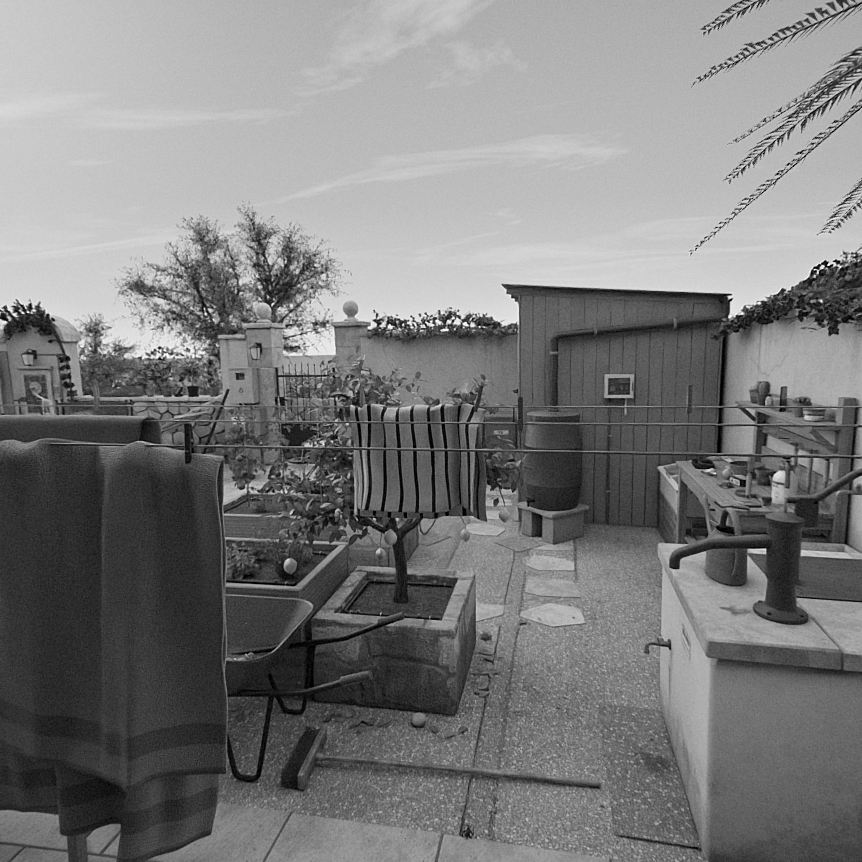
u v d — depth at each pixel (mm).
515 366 8440
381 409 1675
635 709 3035
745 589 2442
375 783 2576
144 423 1477
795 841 2111
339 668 3096
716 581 2523
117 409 9794
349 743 2830
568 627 3910
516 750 2754
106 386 9827
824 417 3512
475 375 8568
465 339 8521
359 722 2964
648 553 5228
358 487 1734
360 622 3042
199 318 12013
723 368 5717
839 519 3287
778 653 2011
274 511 5254
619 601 4284
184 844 1184
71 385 9767
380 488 1707
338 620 3066
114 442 1456
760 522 3382
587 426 5918
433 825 2350
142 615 1103
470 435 1619
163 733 1135
